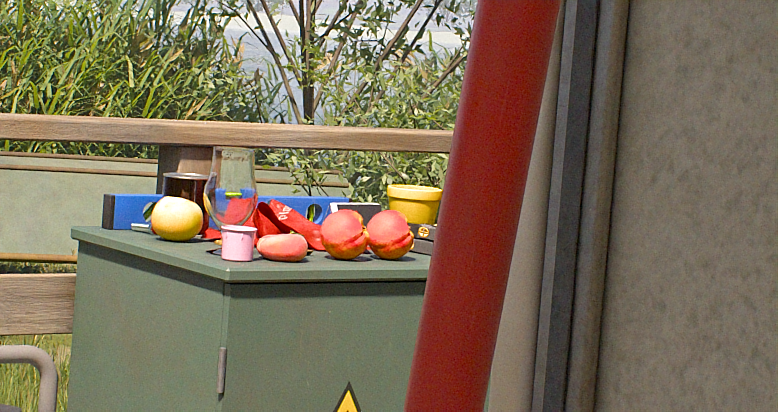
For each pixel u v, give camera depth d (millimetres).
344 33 15316
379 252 3133
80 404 3259
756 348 786
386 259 3151
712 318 804
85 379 3248
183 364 3019
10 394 8407
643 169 835
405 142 3599
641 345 835
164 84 15495
